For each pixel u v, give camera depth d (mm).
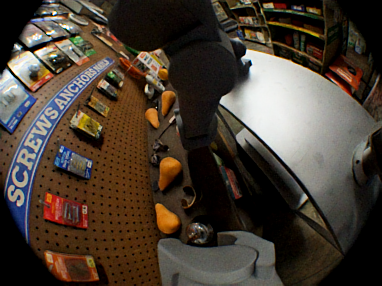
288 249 379
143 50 74
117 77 544
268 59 326
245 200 509
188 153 365
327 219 67
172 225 227
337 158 104
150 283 109
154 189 369
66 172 161
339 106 120
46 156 121
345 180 70
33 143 89
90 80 368
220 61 72
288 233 478
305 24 302
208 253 52
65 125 207
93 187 213
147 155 491
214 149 722
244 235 73
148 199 351
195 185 301
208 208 249
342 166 88
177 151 396
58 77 200
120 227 203
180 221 257
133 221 248
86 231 120
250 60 346
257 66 346
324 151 135
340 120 115
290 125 214
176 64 80
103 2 726
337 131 118
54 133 163
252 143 793
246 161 1050
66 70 241
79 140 240
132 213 265
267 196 778
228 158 681
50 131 151
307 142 172
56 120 178
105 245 131
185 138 246
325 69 461
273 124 244
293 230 464
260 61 346
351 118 86
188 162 349
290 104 229
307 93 200
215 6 1901
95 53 463
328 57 350
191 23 57
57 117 183
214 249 57
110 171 293
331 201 81
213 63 75
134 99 645
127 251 161
